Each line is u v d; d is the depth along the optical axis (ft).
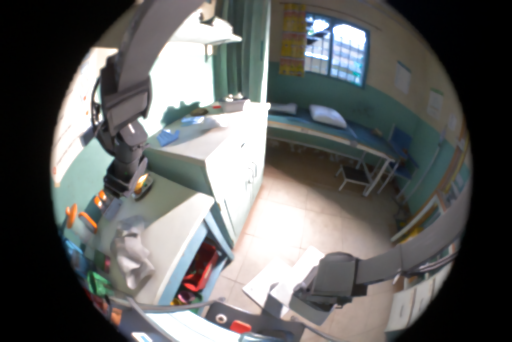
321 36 5.339
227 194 1.905
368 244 2.919
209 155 1.219
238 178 2.209
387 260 0.248
